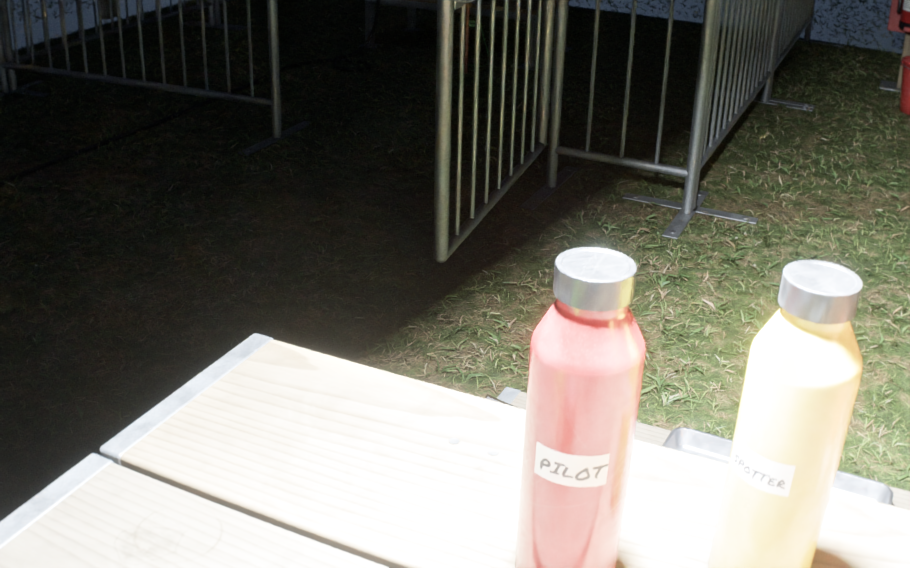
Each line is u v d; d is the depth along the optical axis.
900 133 4.232
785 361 0.593
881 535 0.736
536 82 3.173
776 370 0.596
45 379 2.290
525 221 3.203
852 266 2.953
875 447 2.106
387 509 0.763
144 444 0.829
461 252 2.979
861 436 2.144
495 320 2.580
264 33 5.642
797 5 5.172
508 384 2.326
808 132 4.148
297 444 0.837
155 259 2.896
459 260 2.929
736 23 3.470
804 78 5.003
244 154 3.699
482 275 2.842
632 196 3.411
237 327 2.541
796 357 0.590
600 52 5.362
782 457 0.613
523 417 0.881
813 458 0.609
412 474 0.804
